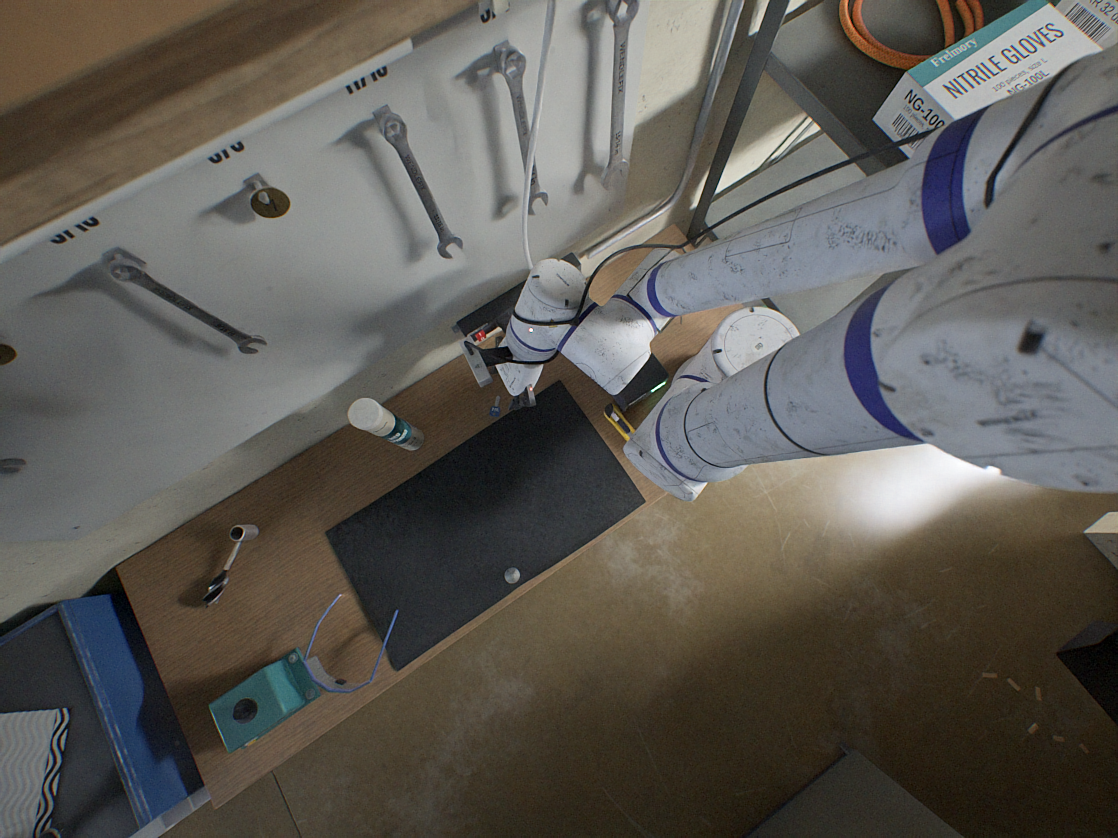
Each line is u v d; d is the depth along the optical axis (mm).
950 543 1816
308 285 637
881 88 714
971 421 234
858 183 401
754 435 466
